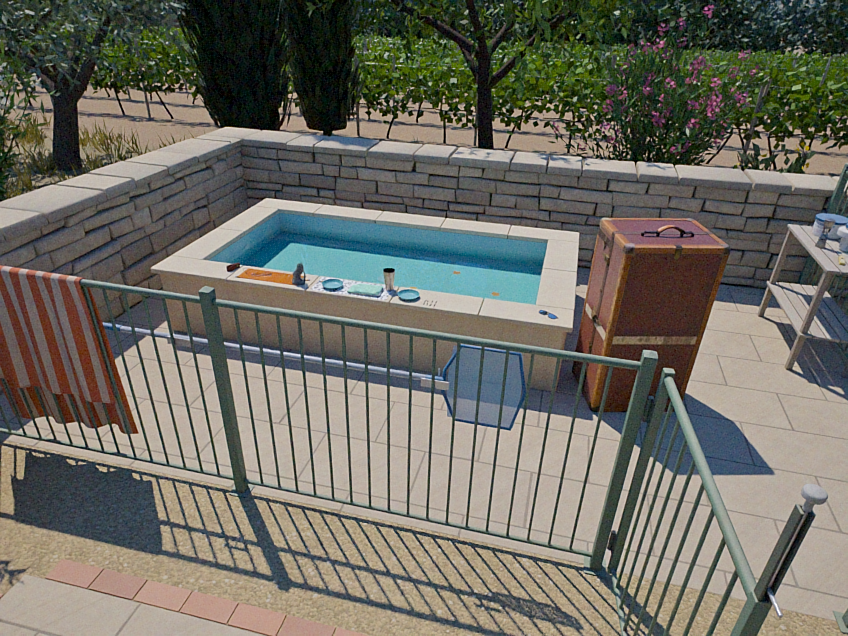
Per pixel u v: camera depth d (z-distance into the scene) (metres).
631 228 3.405
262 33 8.118
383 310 3.904
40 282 2.657
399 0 8.343
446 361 3.982
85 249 4.207
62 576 2.595
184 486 3.078
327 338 4.133
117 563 2.664
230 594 2.541
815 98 9.835
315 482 2.904
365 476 3.172
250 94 8.341
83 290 2.668
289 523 2.883
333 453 3.323
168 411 3.612
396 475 3.185
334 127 10.043
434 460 3.297
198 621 2.429
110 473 3.147
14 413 3.250
